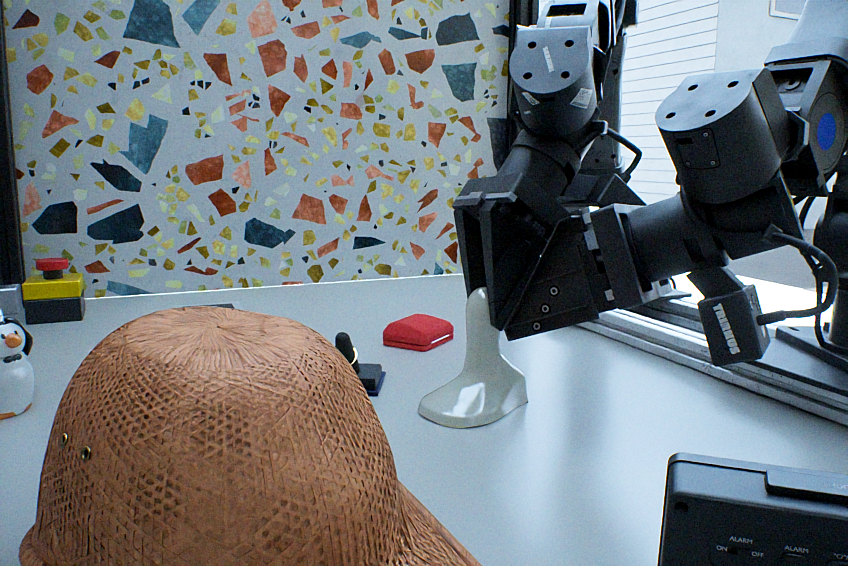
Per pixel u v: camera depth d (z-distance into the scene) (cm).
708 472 25.7
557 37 50.6
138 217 102.4
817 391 56.1
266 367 29.9
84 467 28.3
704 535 24.8
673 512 25.1
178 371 28.8
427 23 115.7
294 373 30.3
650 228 46.9
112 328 83.8
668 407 58.5
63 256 99.1
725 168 40.5
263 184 109.2
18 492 42.2
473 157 123.6
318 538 28.0
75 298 86.9
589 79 50.4
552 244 48.0
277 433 28.4
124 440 27.4
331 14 108.9
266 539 27.0
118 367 29.9
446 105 119.7
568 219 46.7
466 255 58.1
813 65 46.0
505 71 123.2
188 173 104.3
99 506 27.6
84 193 98.8
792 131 42.3
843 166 55.8
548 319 49.2
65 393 32.6
